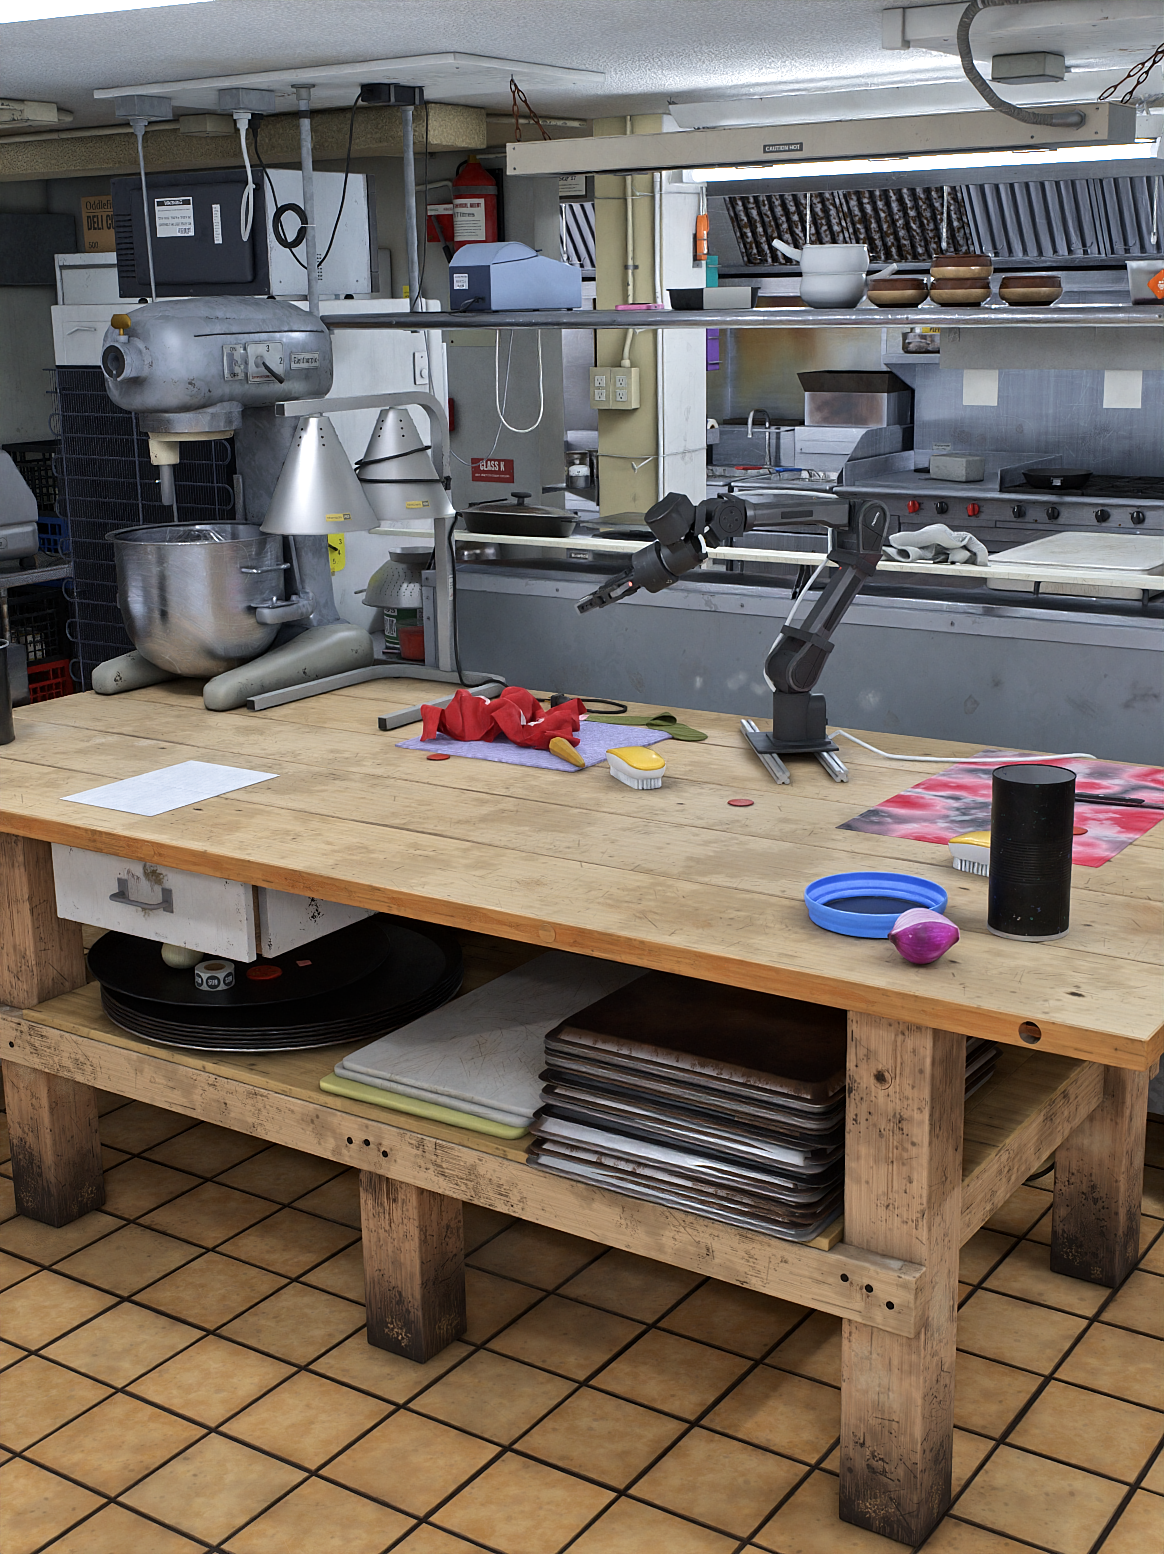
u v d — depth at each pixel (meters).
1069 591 5.221
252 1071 3.055
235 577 3.728
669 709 3.657
